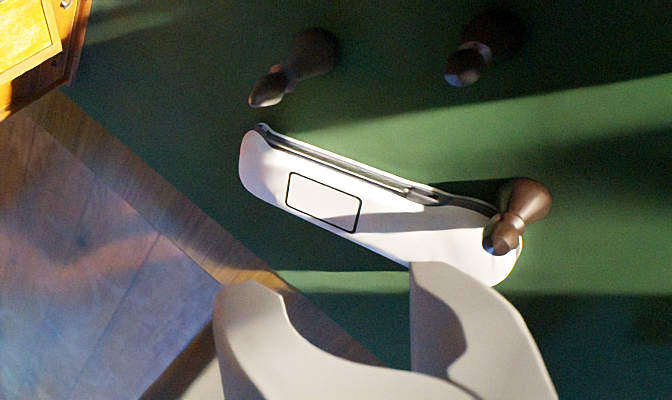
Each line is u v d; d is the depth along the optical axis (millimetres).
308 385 185
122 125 498
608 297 312
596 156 284
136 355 2310
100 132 523
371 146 359
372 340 436
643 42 251
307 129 382
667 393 316
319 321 463
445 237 335
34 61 395
